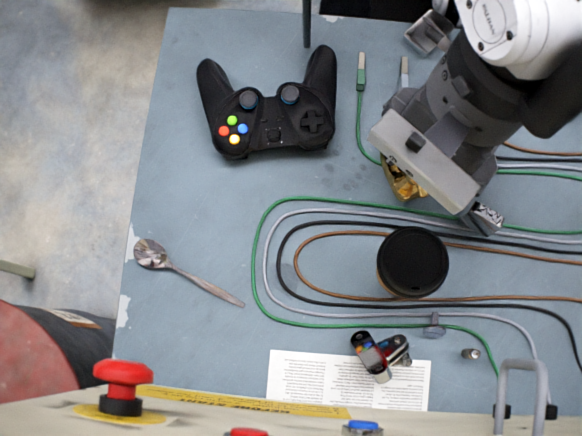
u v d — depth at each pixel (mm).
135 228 630
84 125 1427
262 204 632
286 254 620
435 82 455
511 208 624
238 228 627
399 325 598
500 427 413
